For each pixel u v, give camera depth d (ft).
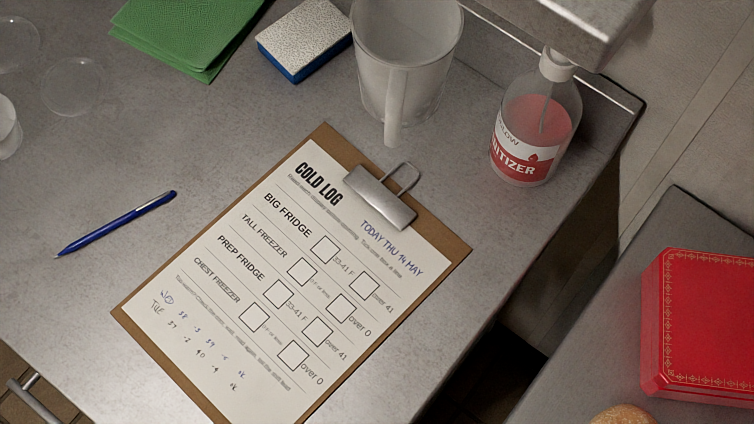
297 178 3.088
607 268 4.021
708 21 2.427
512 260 2.990
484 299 2.932
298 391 2.780
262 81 3.271
